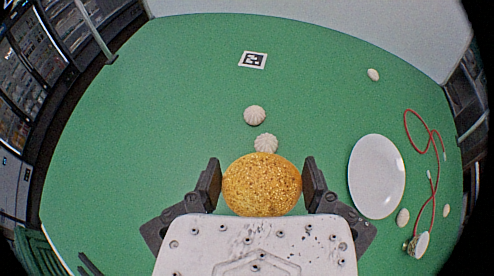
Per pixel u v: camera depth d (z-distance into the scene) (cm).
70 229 23.5
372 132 31.8
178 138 36.7
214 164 13.6
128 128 39.6
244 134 35.7
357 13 43.5
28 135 98.1
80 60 178.5
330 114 35.8
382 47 48.6
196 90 43.3
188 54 52.2
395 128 30.9
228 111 39.0
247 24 59.2
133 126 39.8
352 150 28.4
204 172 12.6
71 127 43.3
